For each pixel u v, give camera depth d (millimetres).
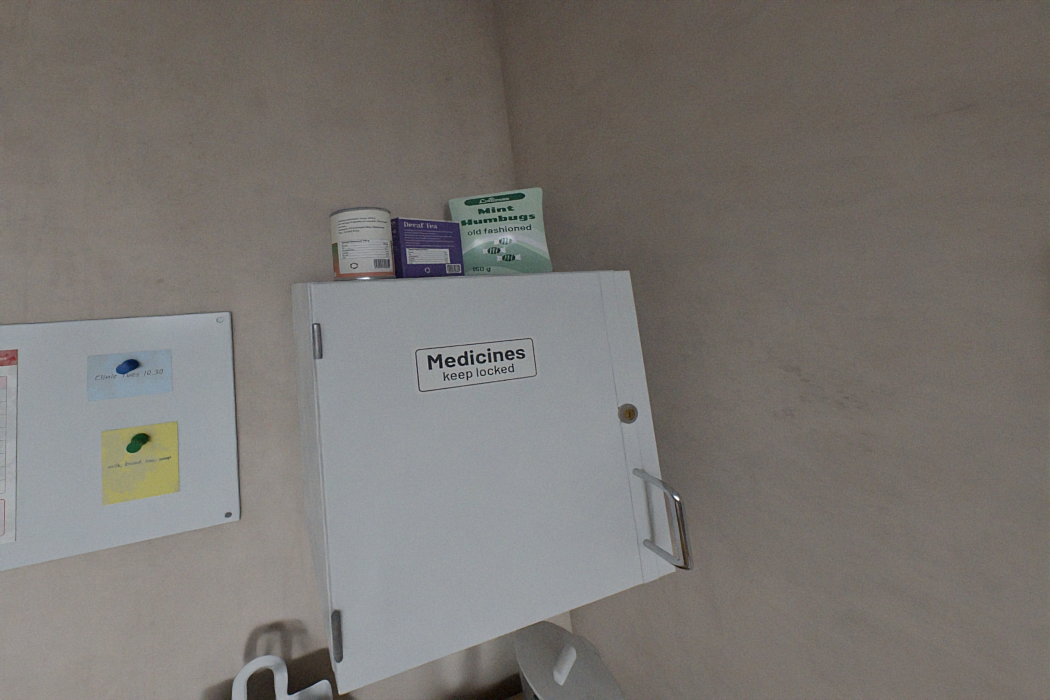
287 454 421
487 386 293
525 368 304
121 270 396
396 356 275
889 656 237
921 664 226
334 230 338
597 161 421
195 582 381
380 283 278
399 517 261
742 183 296
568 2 448
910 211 221
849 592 252
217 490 390
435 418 278
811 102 258
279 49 475
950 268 209
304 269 451
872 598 243
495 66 571
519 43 532
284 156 461
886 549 236
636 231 382
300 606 406
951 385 211
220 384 402
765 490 293
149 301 400
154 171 416
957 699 214
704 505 335
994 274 197
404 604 255
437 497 271
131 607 364
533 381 306
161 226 412
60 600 349
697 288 331
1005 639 199
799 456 273
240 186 441
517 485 290
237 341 420
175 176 422
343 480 254
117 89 416
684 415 347
